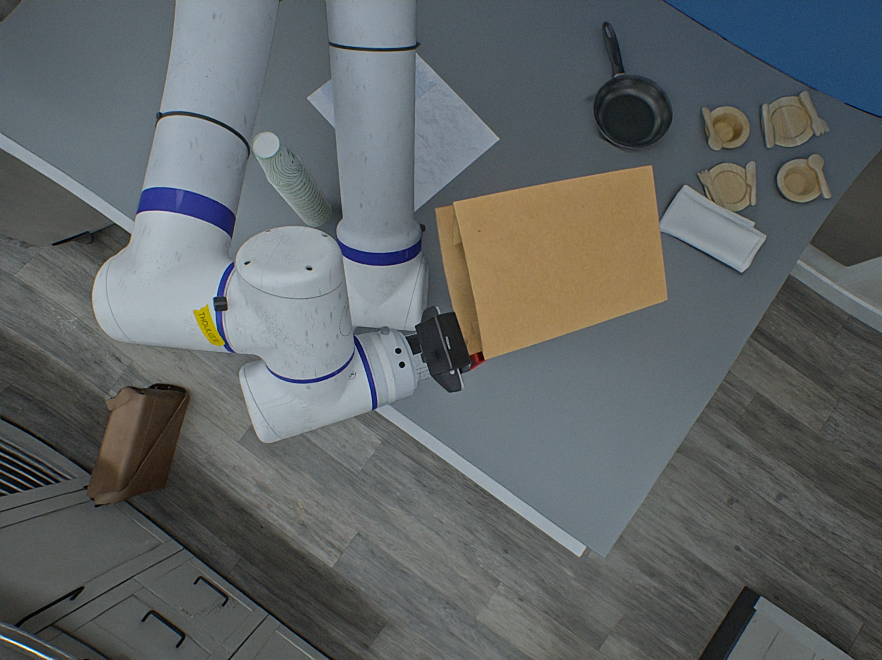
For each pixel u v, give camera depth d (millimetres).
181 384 2093
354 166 800
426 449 2069
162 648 1443
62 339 2111
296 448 2068
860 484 2059
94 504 1708
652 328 1223
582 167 1264
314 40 1298
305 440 2071
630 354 1216
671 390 1207
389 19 674
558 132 1273
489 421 1198
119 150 1266
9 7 1447
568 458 1190
